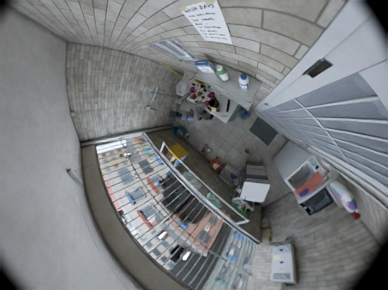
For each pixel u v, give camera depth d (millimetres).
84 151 1007
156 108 2118
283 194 1122
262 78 318
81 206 372
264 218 1074
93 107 950
